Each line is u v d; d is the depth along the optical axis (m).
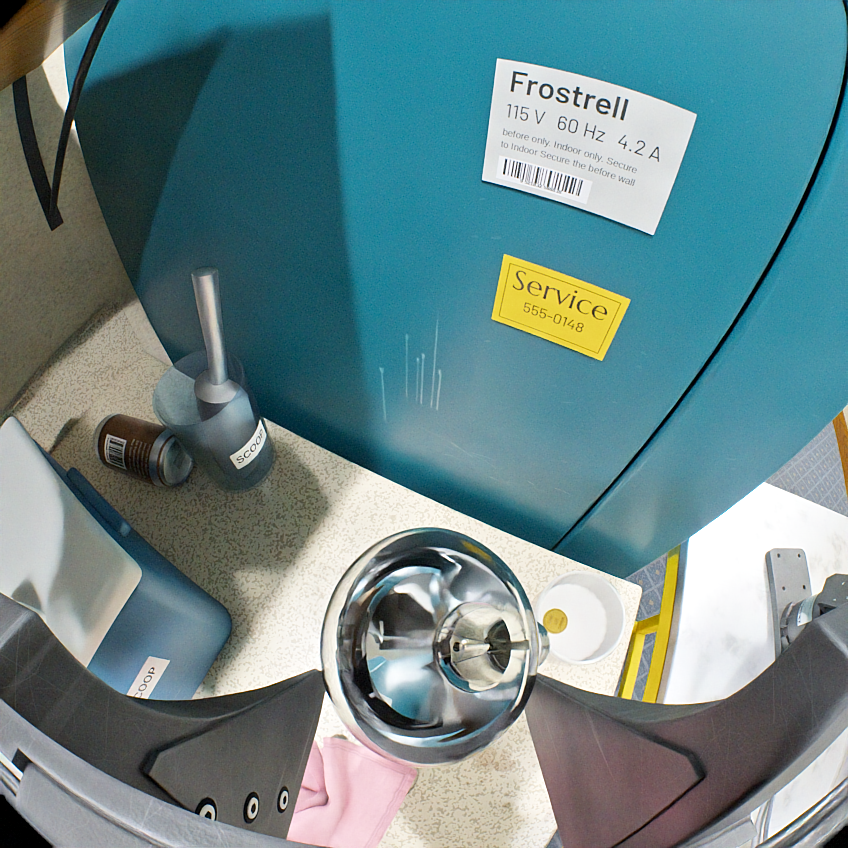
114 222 0.340
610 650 0.288
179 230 0.303
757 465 0.219
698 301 0.169
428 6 0.117
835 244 0.111
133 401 0.457
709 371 0.196
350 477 0.419
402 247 0.227
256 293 0.322
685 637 0.301
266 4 0.129
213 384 0.334
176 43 0.156
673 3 0.079
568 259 0.188
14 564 0.148
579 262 0.186
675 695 0.267
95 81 0.191
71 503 0.182
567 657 0.314
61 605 0.143
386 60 0.144
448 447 0.365
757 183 0.116
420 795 0.238
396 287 0.252
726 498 0.254
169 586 0.224
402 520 0.394
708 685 0.269
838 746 0.178
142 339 0.519
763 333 0.162
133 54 0.165
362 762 0.252
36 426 0.359
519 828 0.217
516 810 0.229
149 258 0.360
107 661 0.160
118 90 0.196
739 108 0.098
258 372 0.428
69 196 0.308
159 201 0.284
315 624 0.325
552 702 0.087
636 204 0.151
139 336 0.511
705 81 0.098
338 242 0.244
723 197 0.129
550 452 0.306
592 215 0.166
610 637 0.311
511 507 0.396
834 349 0.142
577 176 0.155
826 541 0.354
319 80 0.162
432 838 0.211
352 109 0.171
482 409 0.304
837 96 0.065
